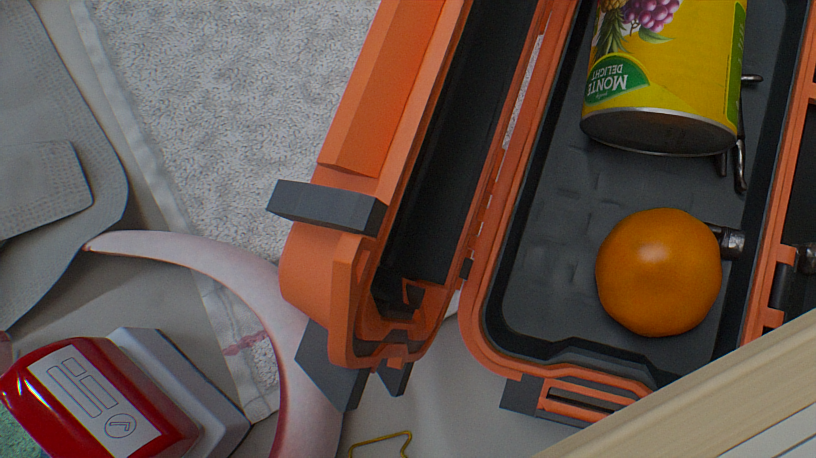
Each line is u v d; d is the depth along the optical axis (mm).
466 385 372
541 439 367
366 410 364
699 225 353
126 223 380
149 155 387
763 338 151
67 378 292
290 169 391
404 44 225
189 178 385
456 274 328
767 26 434
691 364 376
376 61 219
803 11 406
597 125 364
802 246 386
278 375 362
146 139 389
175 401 329
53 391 287
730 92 355
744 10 378
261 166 391
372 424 363
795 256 376
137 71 400
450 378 372
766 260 356
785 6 439
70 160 379
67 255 357
